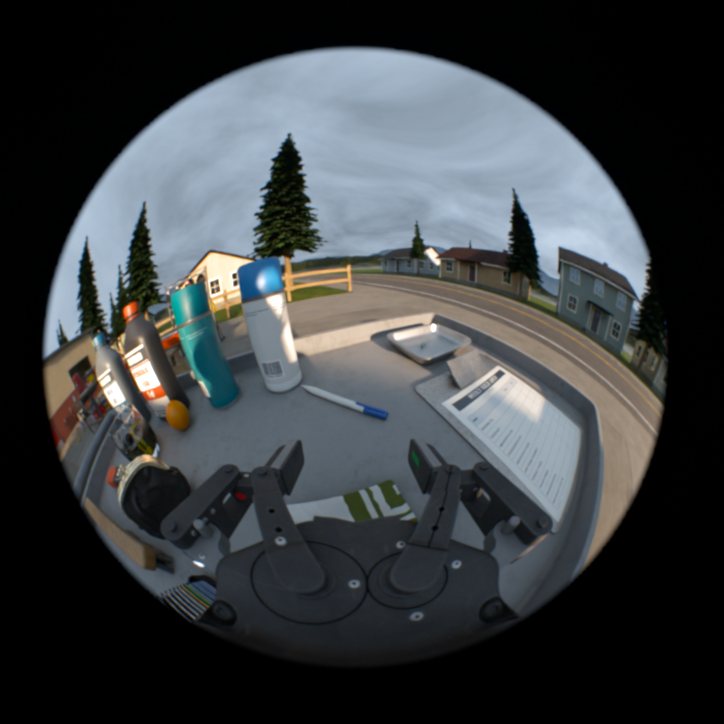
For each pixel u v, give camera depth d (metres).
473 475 0.053
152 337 0.119
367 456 0.157
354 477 0.136
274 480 0.056
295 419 0.206
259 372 0.308
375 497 0.110
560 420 0.106
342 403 0.221
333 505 0.104
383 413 0.197
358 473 0.140
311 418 0.208
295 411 0.218
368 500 0.108
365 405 0.208
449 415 0.188
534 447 0.102
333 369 0.306
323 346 0.368
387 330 0.425
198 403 0.217
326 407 0.225
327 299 5.492
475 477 0.051
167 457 0.100
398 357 0.331
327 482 0.132
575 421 0.082
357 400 0.235
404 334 0.388
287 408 0.223
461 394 0.218
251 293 0.174
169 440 0.127
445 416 0.188
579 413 0.086
